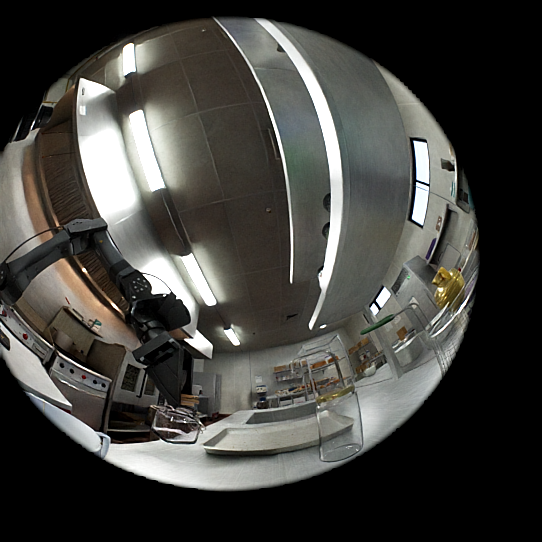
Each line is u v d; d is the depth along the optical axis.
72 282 1.190
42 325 0.448
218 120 1.066
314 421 0.137
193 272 2.113
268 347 4.369
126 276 0.262
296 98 0.239
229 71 0.597
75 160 0.859
